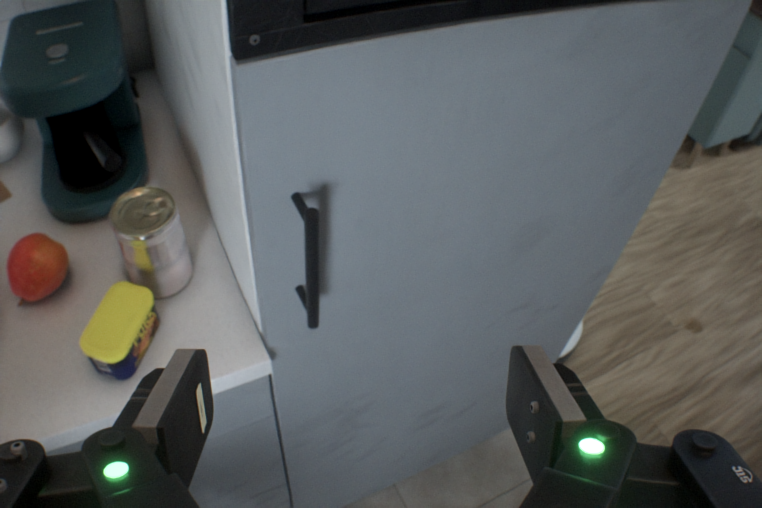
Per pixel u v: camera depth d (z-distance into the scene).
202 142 0.630
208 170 0.649
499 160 0.591
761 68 1.979
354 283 0.629
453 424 1.183
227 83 0.407
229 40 0.372
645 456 0.107
